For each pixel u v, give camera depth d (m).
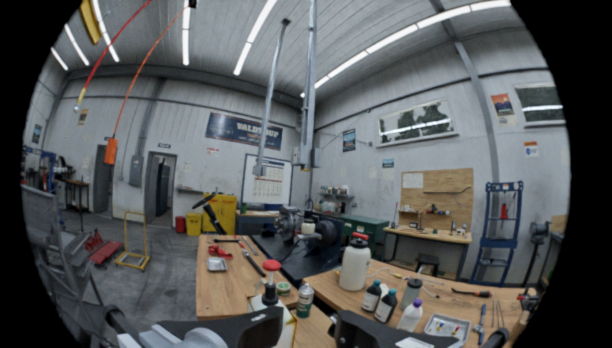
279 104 5.149
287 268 1.024
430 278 0.625
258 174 1.808
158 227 3.109
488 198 1.031
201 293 0.561
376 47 2.112
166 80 3.167
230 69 3.627
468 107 1.453
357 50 2.692
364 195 3.460
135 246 1.764
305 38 2.576
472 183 1.450
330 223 1.192
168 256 1.971
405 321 0.305
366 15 1.698
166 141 3.326
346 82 3.985
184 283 1.453
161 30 1.625
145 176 3.007
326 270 1.017
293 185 5.321
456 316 0.235
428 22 1.077
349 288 0.672
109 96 2.031
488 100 1.049
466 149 1.572
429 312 0.349
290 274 0.938
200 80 3.513
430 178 2.162
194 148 3.758
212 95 3.984
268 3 1.441
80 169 1.569
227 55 3.048
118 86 2.213
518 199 0.571
